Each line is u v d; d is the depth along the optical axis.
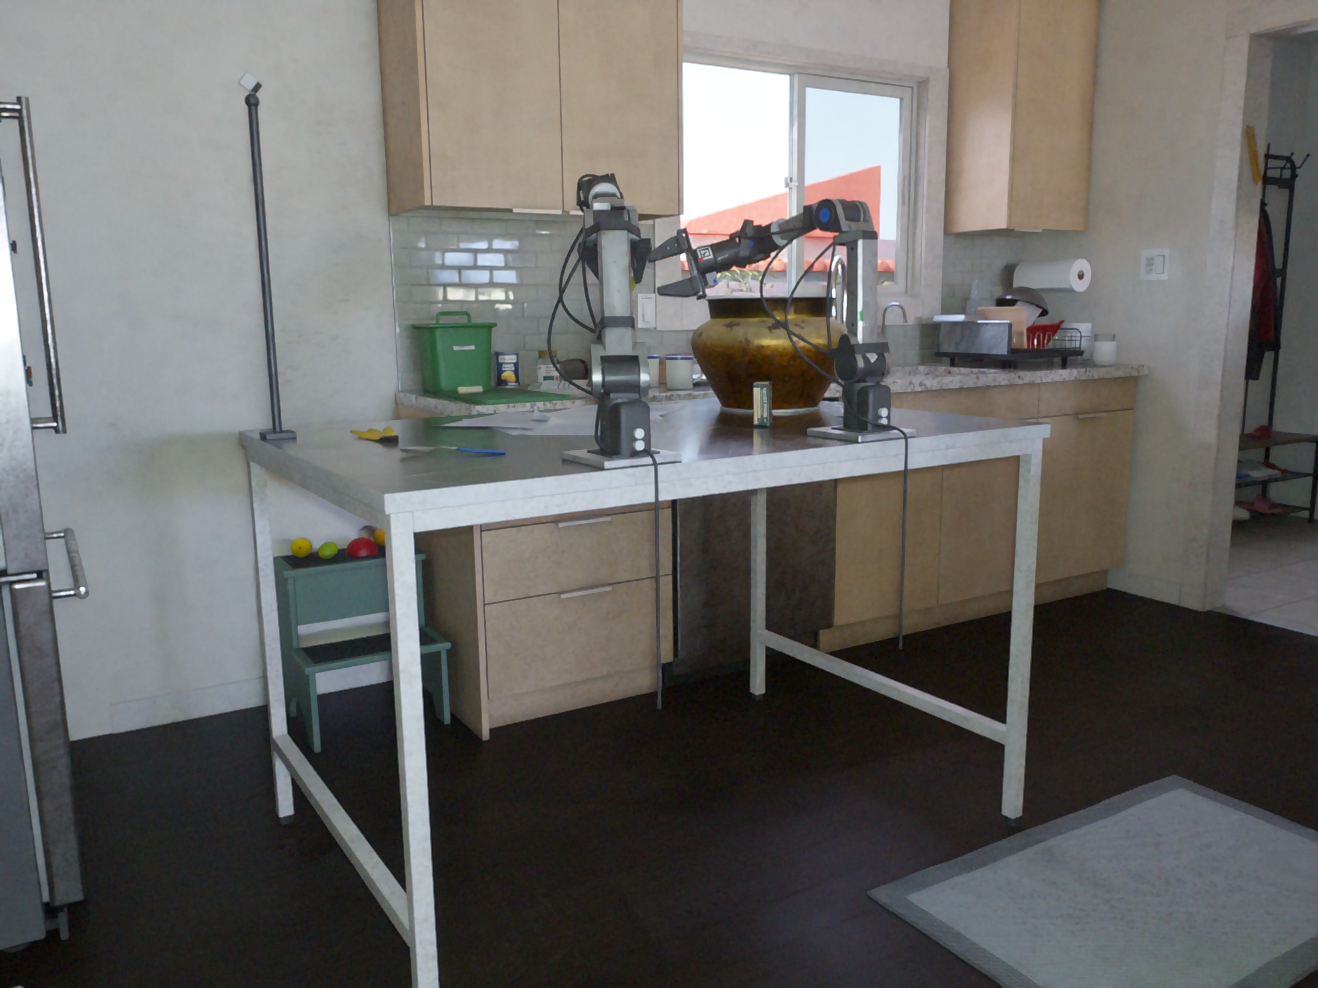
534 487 1.566
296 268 3.000
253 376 2.985
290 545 3.108
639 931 1.966
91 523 2.830
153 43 2.736
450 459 1.774
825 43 3.817
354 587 2.956
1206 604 3.947
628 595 3.016
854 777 2.596
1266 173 5.092
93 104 2.688
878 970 1.840
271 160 2.924
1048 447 3.851
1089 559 4.072
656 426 2.223
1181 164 3.845
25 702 1.844
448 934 1.964
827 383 2.518
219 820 2.418
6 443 1.767
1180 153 3.843
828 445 1.888
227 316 2.926
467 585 2.825
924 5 4.025
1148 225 3.981
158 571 2.933
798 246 3.957
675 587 3.112
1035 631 3.731
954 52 4.090
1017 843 2.258
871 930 1.959
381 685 3.280
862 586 3.479
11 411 1.764
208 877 2.173
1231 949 1.878
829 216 1.956
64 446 2.770
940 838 2.293
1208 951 1.873
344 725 2.966
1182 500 3.979
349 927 1.990
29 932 1.898
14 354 1.754
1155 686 3.181
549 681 2.925
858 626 3.593
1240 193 3.673
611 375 1.685
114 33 2.688
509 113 2.913
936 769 2.634
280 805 2.383
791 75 3.870
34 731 1.854
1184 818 2.357
